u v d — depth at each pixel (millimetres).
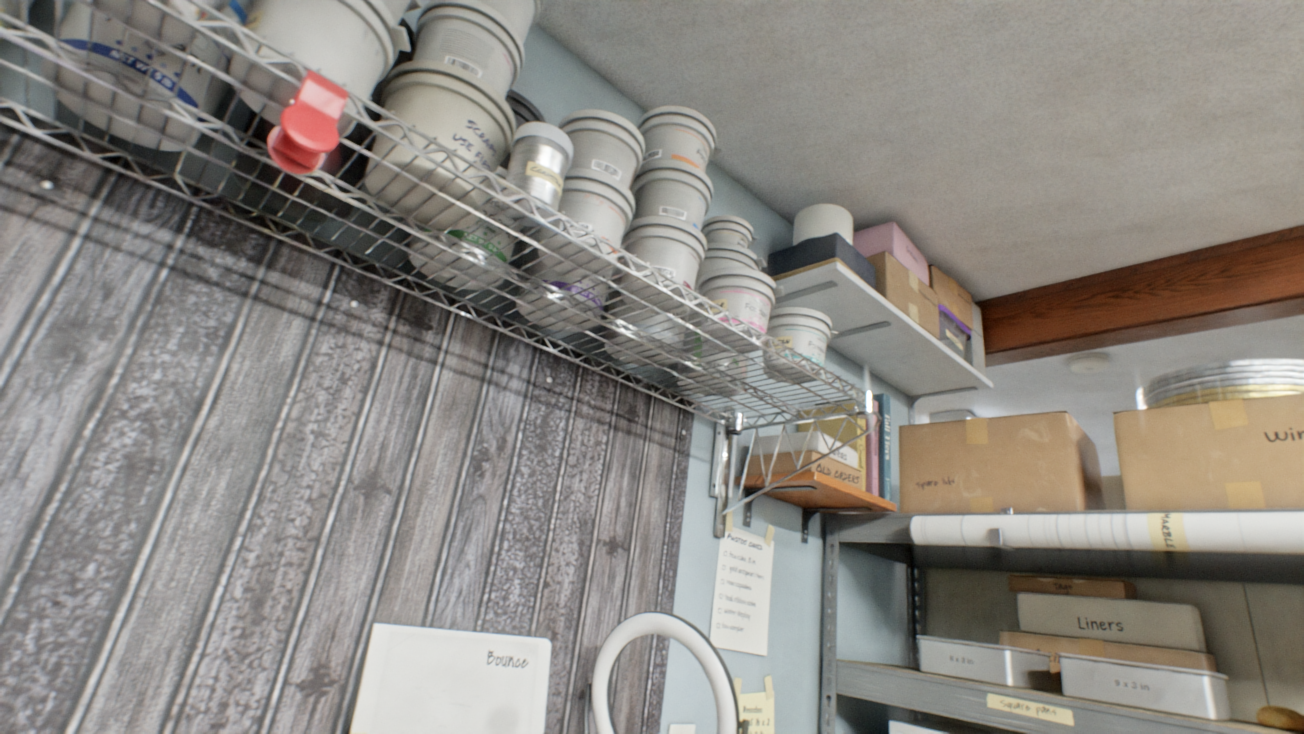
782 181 1694
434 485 988
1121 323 1821
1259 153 1398
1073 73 1271
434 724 893
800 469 1297
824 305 1649
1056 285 1974
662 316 1159
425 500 974
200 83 736
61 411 714
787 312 1185
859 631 1701
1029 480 1401
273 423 854
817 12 1220
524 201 787
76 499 709
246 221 867
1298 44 1154
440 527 982
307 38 636
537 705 1008
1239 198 1534
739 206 1707
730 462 1462
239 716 768
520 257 1188
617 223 902
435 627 947
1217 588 1422
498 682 977
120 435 745
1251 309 1644
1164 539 1107
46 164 747
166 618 741
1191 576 1453
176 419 784
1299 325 2019
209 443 802
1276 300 1604
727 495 1433
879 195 1696
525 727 982
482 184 811
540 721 1002
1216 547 1064
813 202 1760
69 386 723
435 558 967
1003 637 1577
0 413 681
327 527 873
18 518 675
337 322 937
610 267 908
